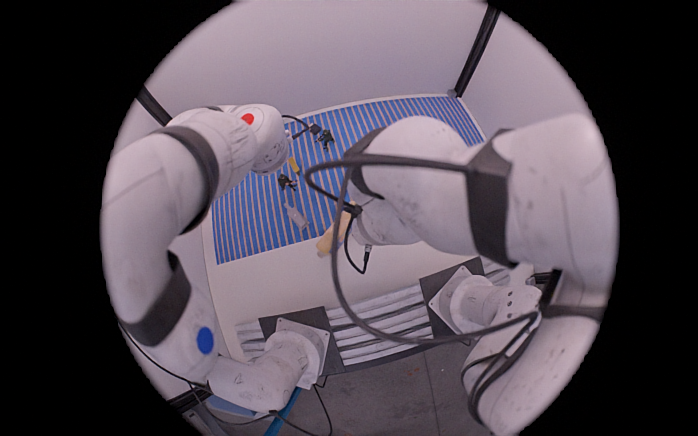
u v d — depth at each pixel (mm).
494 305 276
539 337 79
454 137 133
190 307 93
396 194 152
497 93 459
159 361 58
